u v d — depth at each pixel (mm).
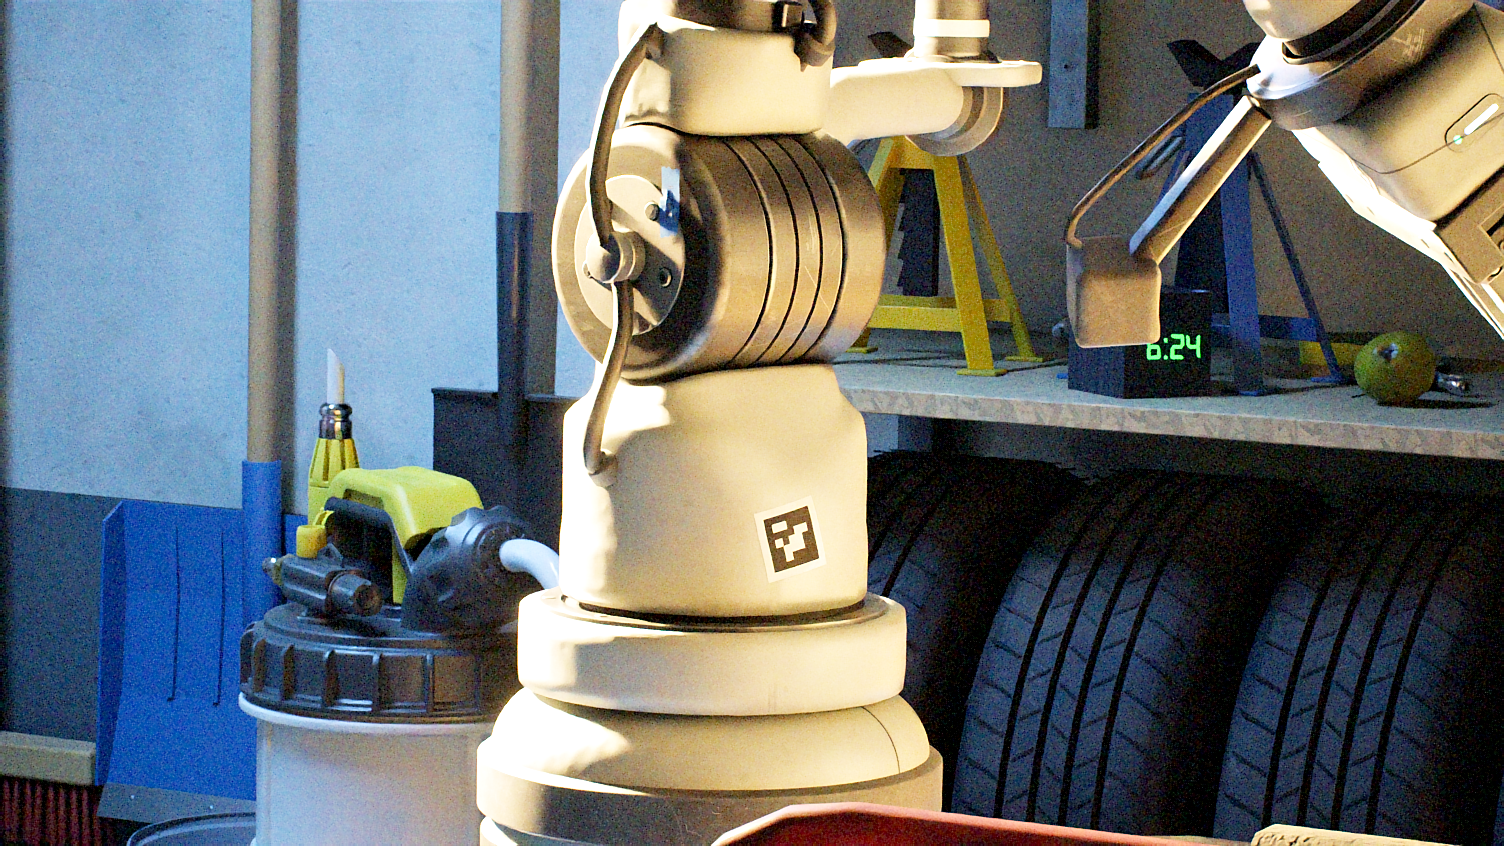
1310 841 820
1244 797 3573
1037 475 3960
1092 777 3636
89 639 4882
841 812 735
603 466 1280
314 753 3483
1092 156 4264
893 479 3937
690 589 1275
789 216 1280
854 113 1543
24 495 4908
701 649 1265
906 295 3936
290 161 4703
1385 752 3541
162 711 4785
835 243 1293
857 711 1293
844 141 1535
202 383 4782
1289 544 3830
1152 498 3824
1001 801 3677
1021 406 3648
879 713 1299
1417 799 3513
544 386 4578
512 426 4517
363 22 4645
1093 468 4291
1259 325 3873
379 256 4660
